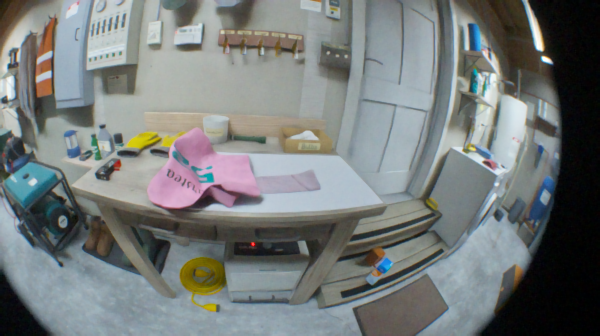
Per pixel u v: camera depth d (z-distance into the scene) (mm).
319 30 740
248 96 832
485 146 1164
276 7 693
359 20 712
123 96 774
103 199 338
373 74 953
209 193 374
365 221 1020
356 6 684
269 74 804
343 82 834
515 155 603
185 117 823
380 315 540
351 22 727
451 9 627
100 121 803
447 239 808
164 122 823
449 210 891
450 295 407
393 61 926
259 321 626
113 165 446
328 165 619
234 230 447
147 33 680
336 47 727
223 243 1172
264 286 637
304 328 572
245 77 801
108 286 565
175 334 444
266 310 702
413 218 975
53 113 729
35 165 627
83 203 1012
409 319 416
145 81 763
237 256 584
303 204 413
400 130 1099
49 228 499
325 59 745
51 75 554
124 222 430
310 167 599
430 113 1056
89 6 478
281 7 694
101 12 504
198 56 750
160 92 791
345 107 867
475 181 686
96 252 763
